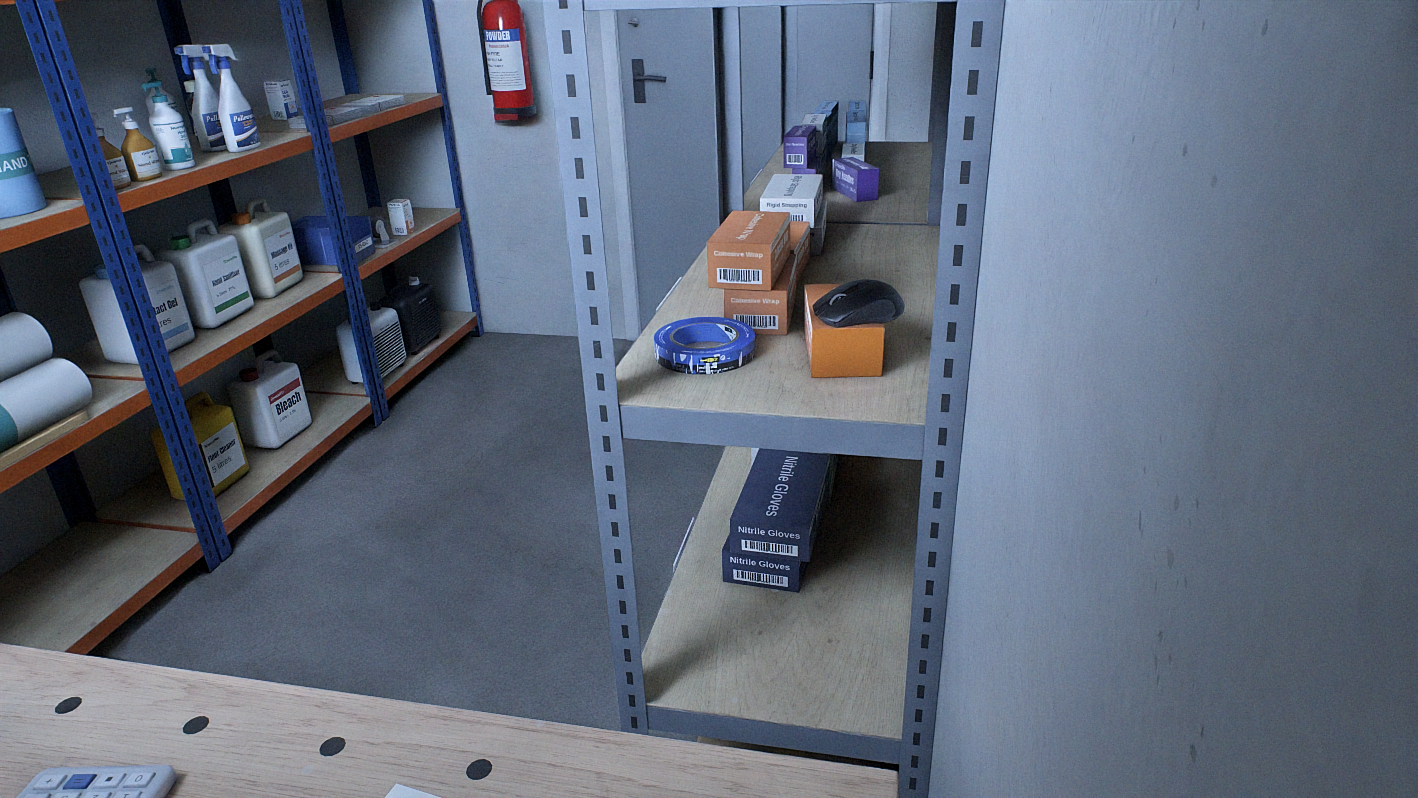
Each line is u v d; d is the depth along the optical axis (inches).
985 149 31.10
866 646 49.60
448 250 146.02
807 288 44.15
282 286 106.56
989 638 22.52
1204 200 7.96
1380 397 4.83
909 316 46.77
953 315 33.89
